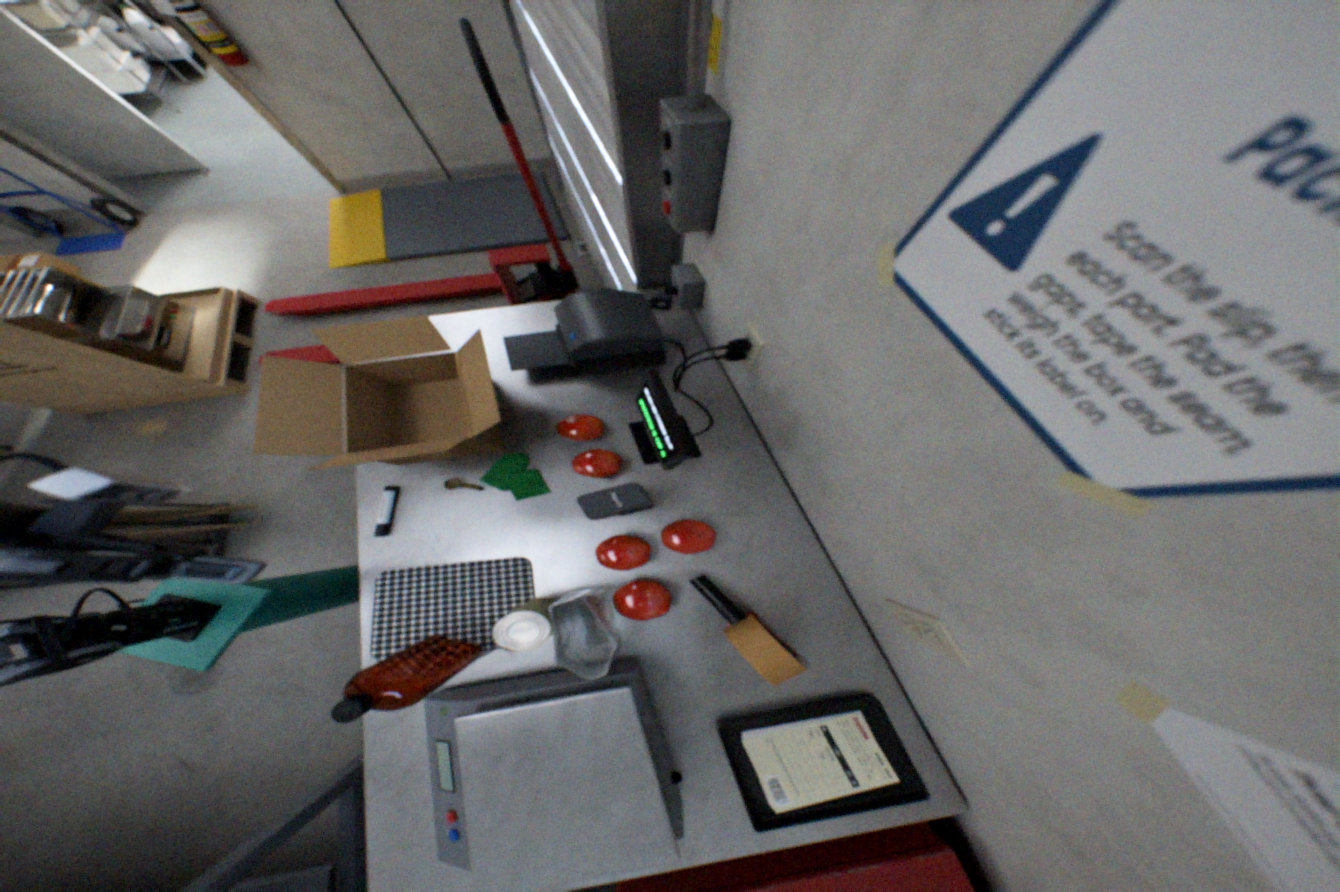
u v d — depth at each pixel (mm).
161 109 3151
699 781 537
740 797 528
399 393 832
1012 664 345
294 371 663
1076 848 356
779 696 579
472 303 2113
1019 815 424
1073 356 209
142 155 2593
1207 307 157
